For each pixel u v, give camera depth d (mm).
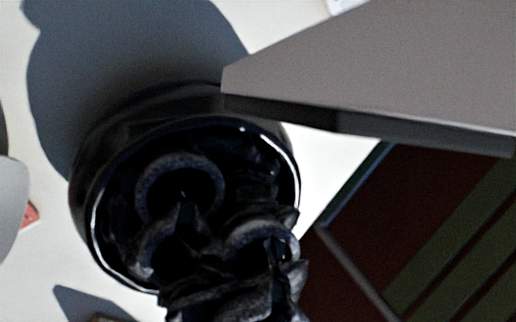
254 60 59
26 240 544
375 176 1437
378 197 1415
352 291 1383
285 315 443
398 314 1114
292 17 551
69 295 613
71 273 598
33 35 432
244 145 505
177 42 506
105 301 646
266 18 537
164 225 441
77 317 638
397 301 1117
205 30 513
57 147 504
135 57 493
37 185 516
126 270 528
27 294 582
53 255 572
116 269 506
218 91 487
